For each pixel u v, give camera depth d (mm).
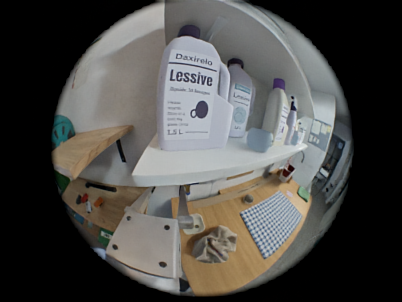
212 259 152
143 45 124
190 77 102
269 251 119
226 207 440
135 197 303
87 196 126
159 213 531
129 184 346
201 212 404
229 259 146
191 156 138
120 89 180
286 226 214
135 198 298
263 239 202
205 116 137
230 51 159
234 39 100
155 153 133
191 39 71
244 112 240
